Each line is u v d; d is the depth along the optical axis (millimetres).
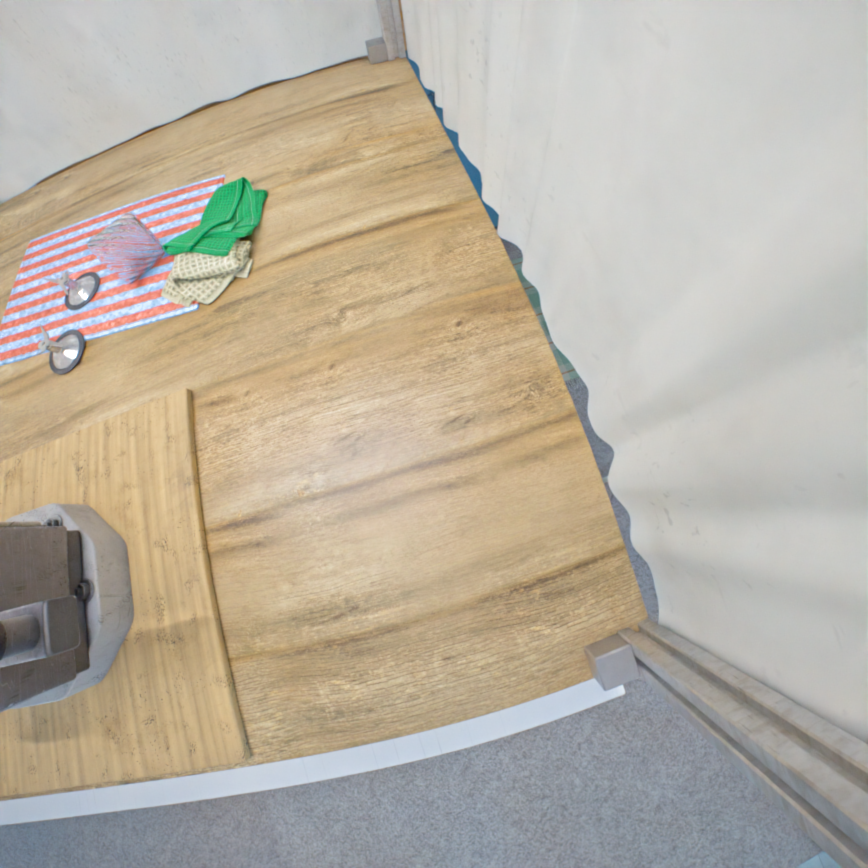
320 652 345
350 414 414
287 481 396
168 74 545
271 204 517
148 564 362
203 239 453
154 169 572
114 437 407
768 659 195
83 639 292
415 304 449
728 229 158
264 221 507
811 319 126
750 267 147
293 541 378
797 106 103
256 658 344
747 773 158
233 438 413
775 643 189
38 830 948
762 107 113
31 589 259
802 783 119
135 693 323
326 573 368
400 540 375
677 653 263
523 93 274
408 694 331
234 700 326
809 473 138
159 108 585
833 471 126
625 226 222
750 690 182
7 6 364
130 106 565
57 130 541
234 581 367
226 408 424
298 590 364
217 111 612
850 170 94
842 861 102
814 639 159
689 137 148
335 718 326
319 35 574
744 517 199
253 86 626
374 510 384
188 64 546
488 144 397
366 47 605
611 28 165
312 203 511
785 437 148
